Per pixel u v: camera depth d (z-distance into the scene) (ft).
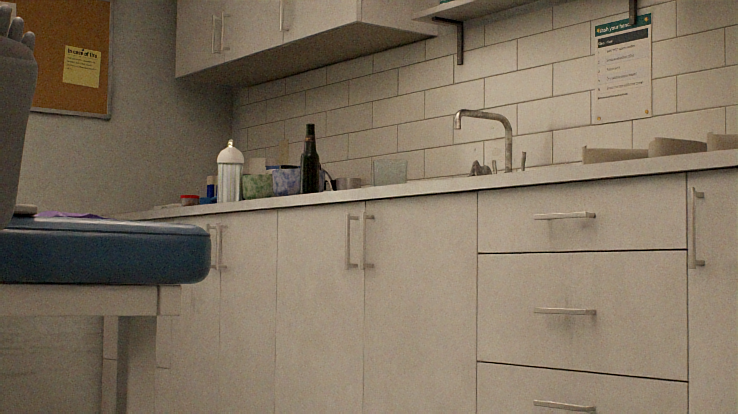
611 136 10.094
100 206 14.784
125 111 15.060
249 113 15.503
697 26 9.383
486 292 8.429
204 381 12.010
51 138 14.437
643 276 7.214
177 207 12.609
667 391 7.012
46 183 14.369
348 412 9.809
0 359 13.913
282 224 10.873
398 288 9.316
